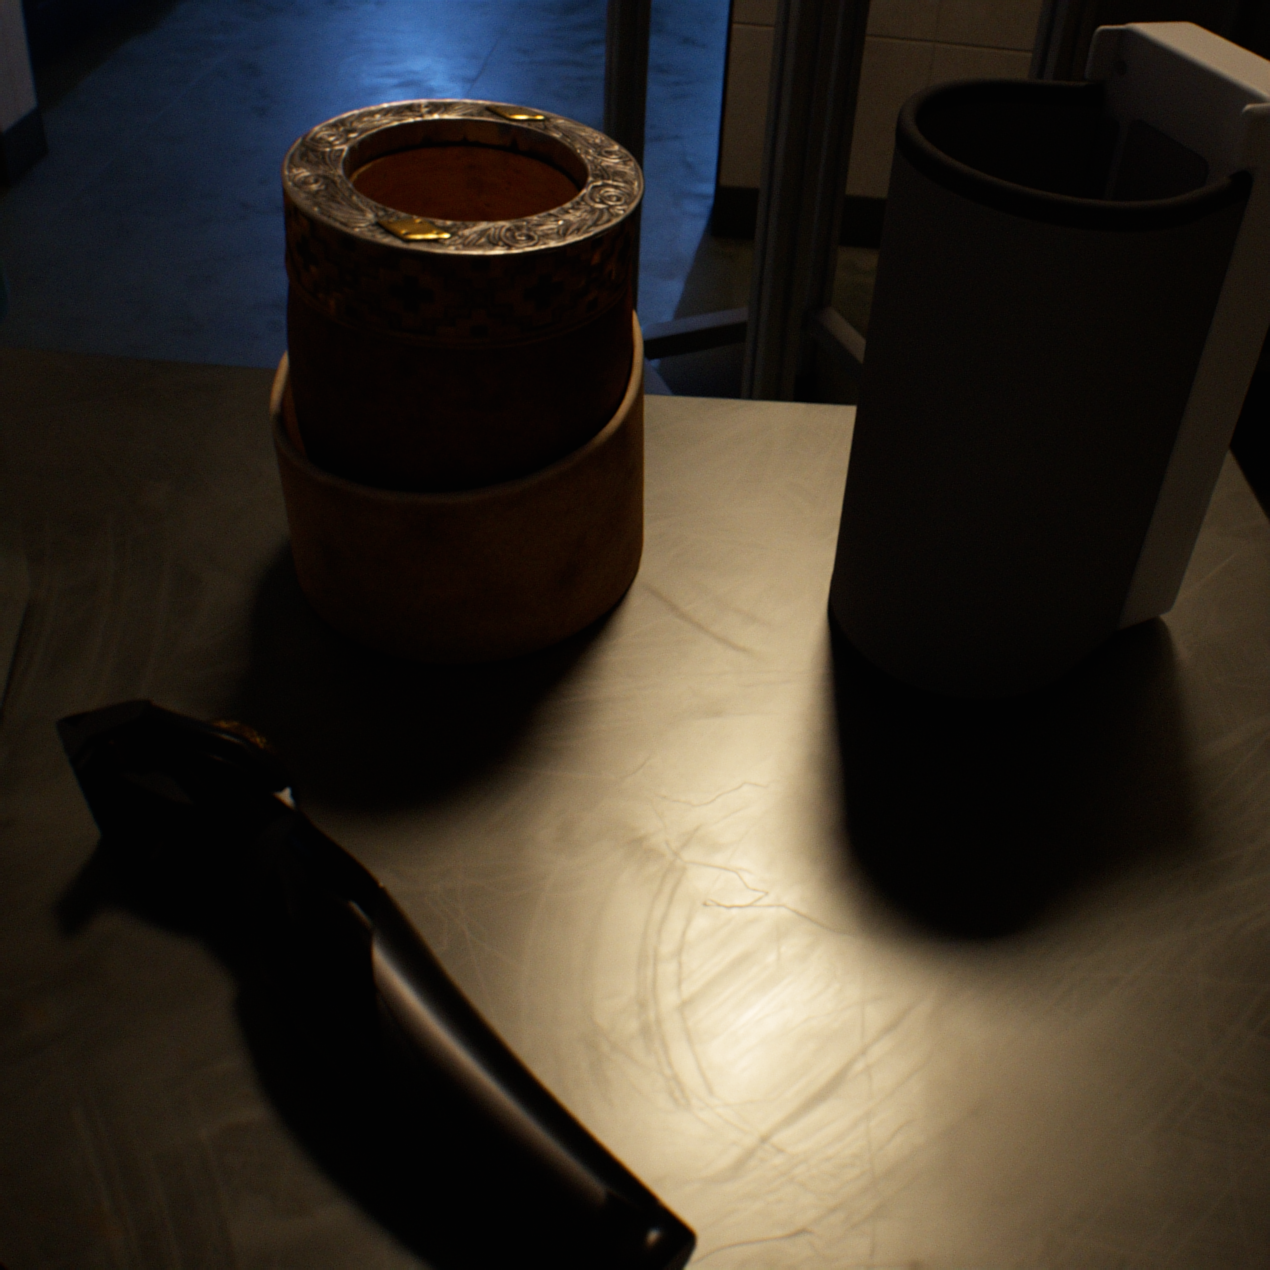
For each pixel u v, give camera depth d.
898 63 2.070
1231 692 0.344
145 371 0.401
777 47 1.057
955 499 0.293
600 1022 0.233
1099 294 0.263
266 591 0.324
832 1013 0.243
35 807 0.247
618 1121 0.215
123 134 2.226
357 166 0.301
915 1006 0.247
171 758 0.236
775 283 1.143
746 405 0.440
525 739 0.296
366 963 0.200
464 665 0.314
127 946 0.224
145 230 1.925
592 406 0.307
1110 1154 0.221
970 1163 0.217
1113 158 0.327
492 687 0.309
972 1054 0.238
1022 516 0.292
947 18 2.040
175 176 2.107
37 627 0.294
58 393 0.382
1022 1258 0.200
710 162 2.475
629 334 0.320
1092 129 0.328
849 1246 0.199
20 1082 0.188
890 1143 0.219
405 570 0.295
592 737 0.300
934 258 0.272
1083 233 0.256
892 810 0.294
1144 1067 0.239
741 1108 0.221
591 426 0.310
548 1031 0.229
